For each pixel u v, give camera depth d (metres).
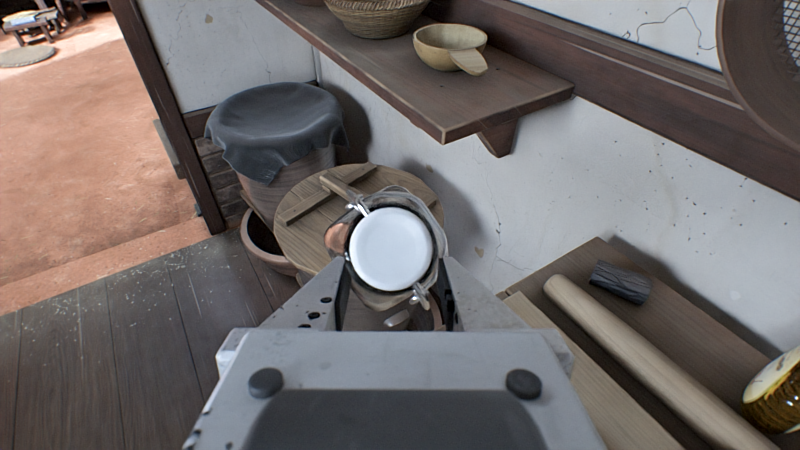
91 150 2.126
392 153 1.219
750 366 0.457
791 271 0.455
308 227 0.825
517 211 0.821
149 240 1.638
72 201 1.822
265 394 0.068
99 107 2.474
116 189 1.883
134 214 1.754
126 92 2.621
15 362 1.256
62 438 1.094
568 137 0.648
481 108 0.533
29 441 1.089
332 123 1.121
